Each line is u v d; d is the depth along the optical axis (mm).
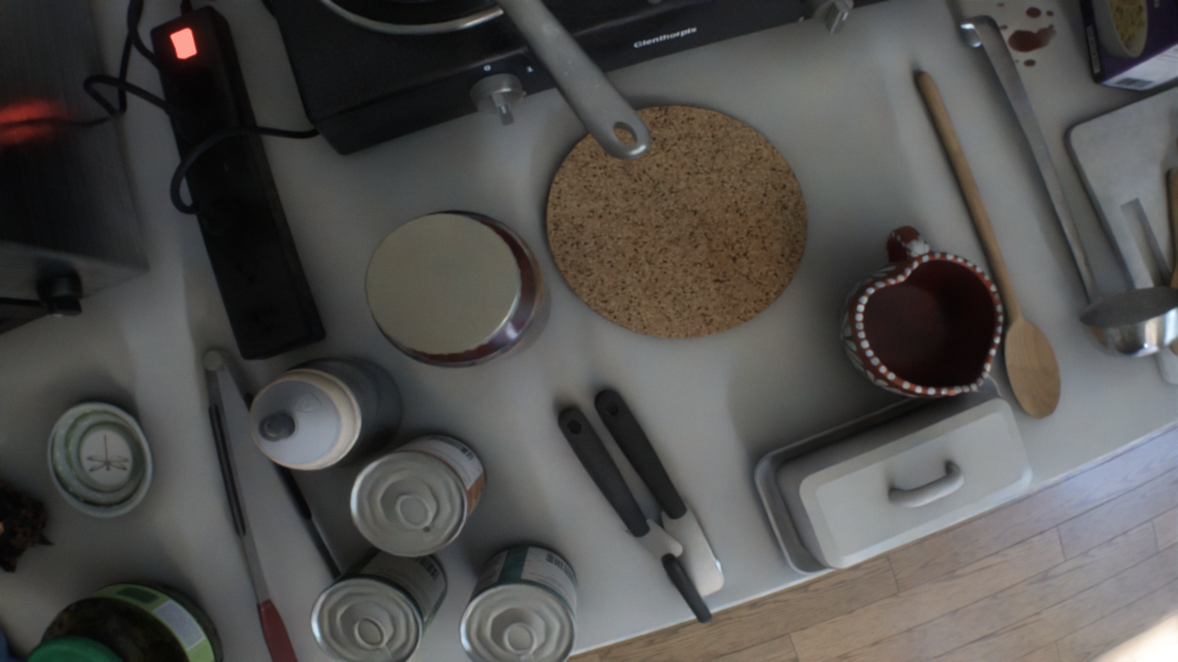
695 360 545
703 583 529
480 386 545
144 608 469
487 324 373
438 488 444
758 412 544
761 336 546
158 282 548
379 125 512
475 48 478
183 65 483
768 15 520
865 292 478
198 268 548
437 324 373
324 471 542
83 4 526
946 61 554
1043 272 547
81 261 443
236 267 512
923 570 1269
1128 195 539
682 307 537
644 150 379
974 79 553
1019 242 548
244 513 533
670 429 543
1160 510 1271
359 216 549
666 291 537
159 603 486
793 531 535
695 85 553
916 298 540
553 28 392
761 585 539
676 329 536
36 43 444
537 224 549
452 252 374
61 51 477
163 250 549
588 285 537
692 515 531
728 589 539
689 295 537
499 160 551
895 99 552
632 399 544
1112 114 542
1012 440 482
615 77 553
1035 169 550
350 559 540
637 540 528
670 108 542
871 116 552
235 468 537
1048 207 549
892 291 540
